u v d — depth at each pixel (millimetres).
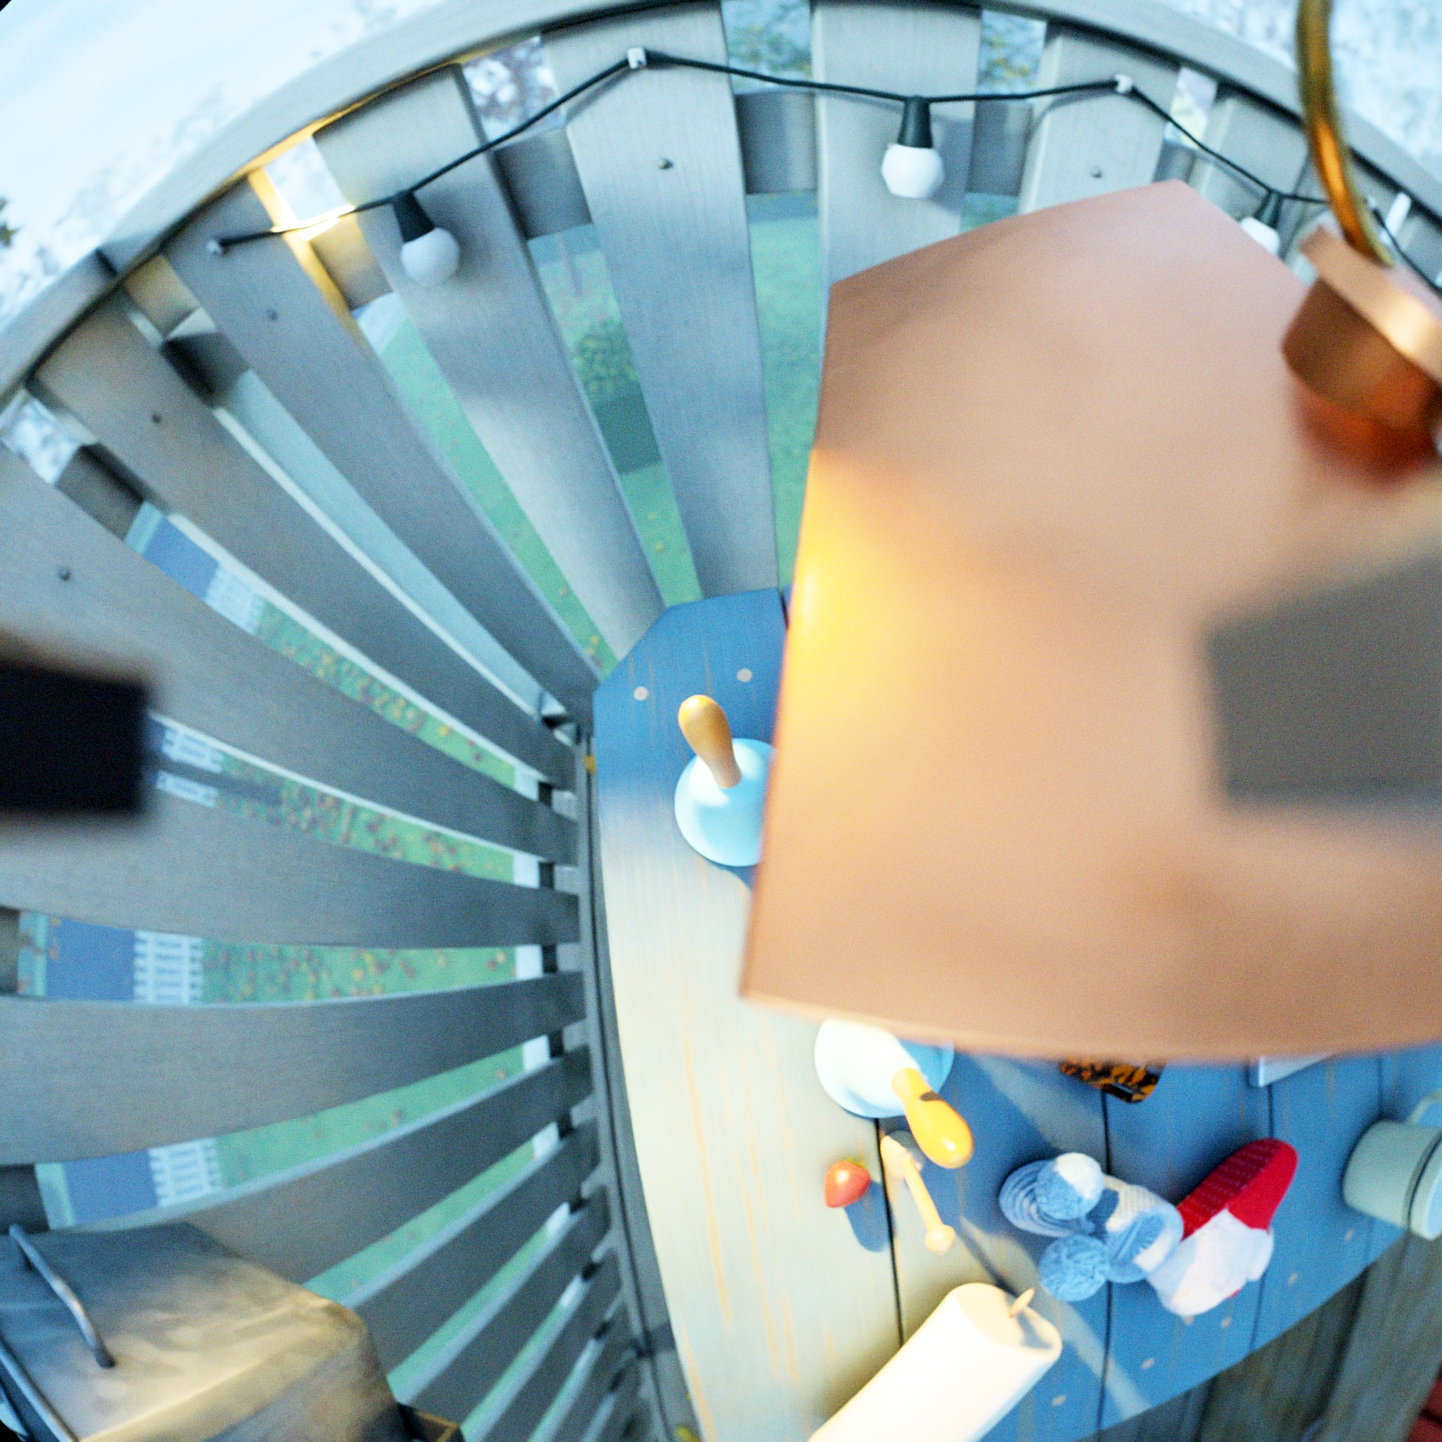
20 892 119
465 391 341
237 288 200
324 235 207
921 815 61
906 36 135
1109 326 67
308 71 93
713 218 249
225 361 258
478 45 117
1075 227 80
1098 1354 147
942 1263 203
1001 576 66
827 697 76
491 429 380
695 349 342
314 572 405
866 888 62
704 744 197
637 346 334
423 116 151
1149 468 57
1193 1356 121
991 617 65
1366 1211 112
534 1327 398
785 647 359
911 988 54
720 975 288
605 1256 662
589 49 139
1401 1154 111
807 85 162
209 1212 154
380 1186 312
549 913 823
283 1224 202
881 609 76
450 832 606
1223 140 136
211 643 287
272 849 326
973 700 62
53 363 119
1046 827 52
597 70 152
